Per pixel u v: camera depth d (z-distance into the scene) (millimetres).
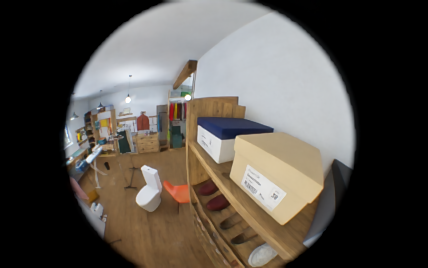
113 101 2380
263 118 480
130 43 359
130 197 1516
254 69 448
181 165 3264
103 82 929
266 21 167
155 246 685
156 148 3763
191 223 1392
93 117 1748
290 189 105
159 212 1464
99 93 1469
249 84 521
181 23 327
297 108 284
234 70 610
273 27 167
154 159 3331
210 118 432
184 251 757
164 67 1441
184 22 320
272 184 140
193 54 1026
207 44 744
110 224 570
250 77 497
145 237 779
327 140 161
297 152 155
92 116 1665
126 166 2522
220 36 557
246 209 158
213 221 379
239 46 476
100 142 2208
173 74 2029
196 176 609
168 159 3493
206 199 517
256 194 174
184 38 586
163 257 525
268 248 145
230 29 416
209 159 344
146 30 283
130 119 3127
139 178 2239
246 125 365
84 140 1444
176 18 250
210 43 718
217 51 747
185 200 1525
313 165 101
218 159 316
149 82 2466
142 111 3295
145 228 968
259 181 169
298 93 258
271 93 398
